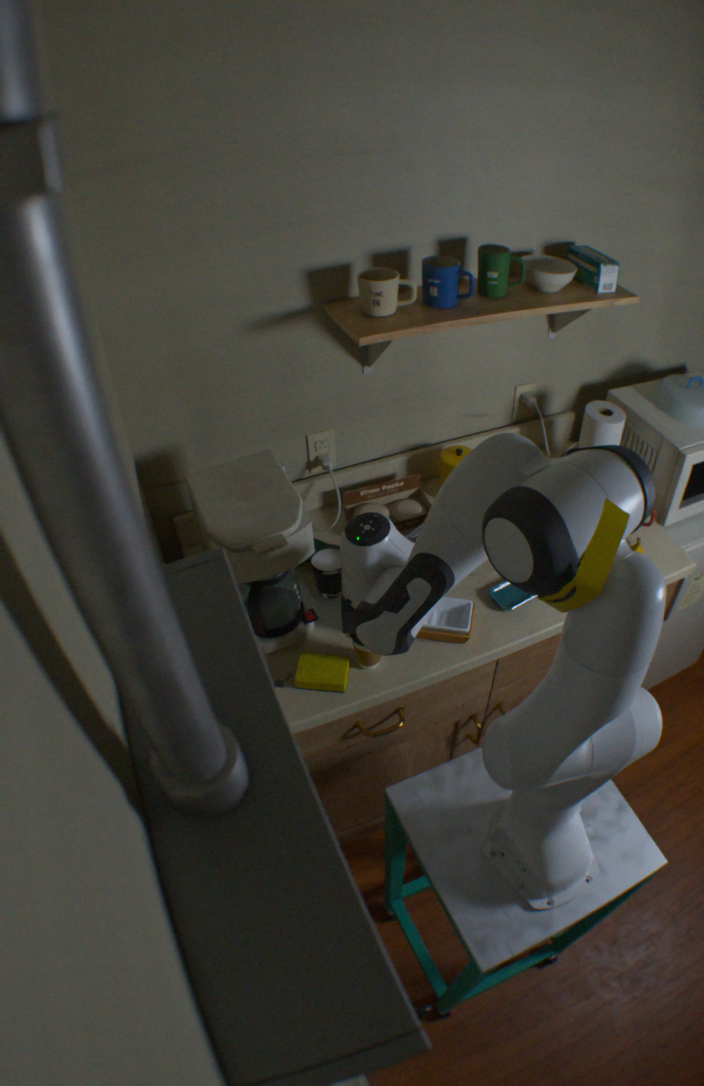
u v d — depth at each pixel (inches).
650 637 23.98
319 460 62.97
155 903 10.24
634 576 23.44
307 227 48.07
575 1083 49.14
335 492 65.52
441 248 53.50
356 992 9.76
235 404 56.42
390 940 65.01
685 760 78.80
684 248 62.56
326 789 59.53
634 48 44.12
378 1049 8.88
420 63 41.15
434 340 59.76
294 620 53.45
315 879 11.51
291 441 61.29
